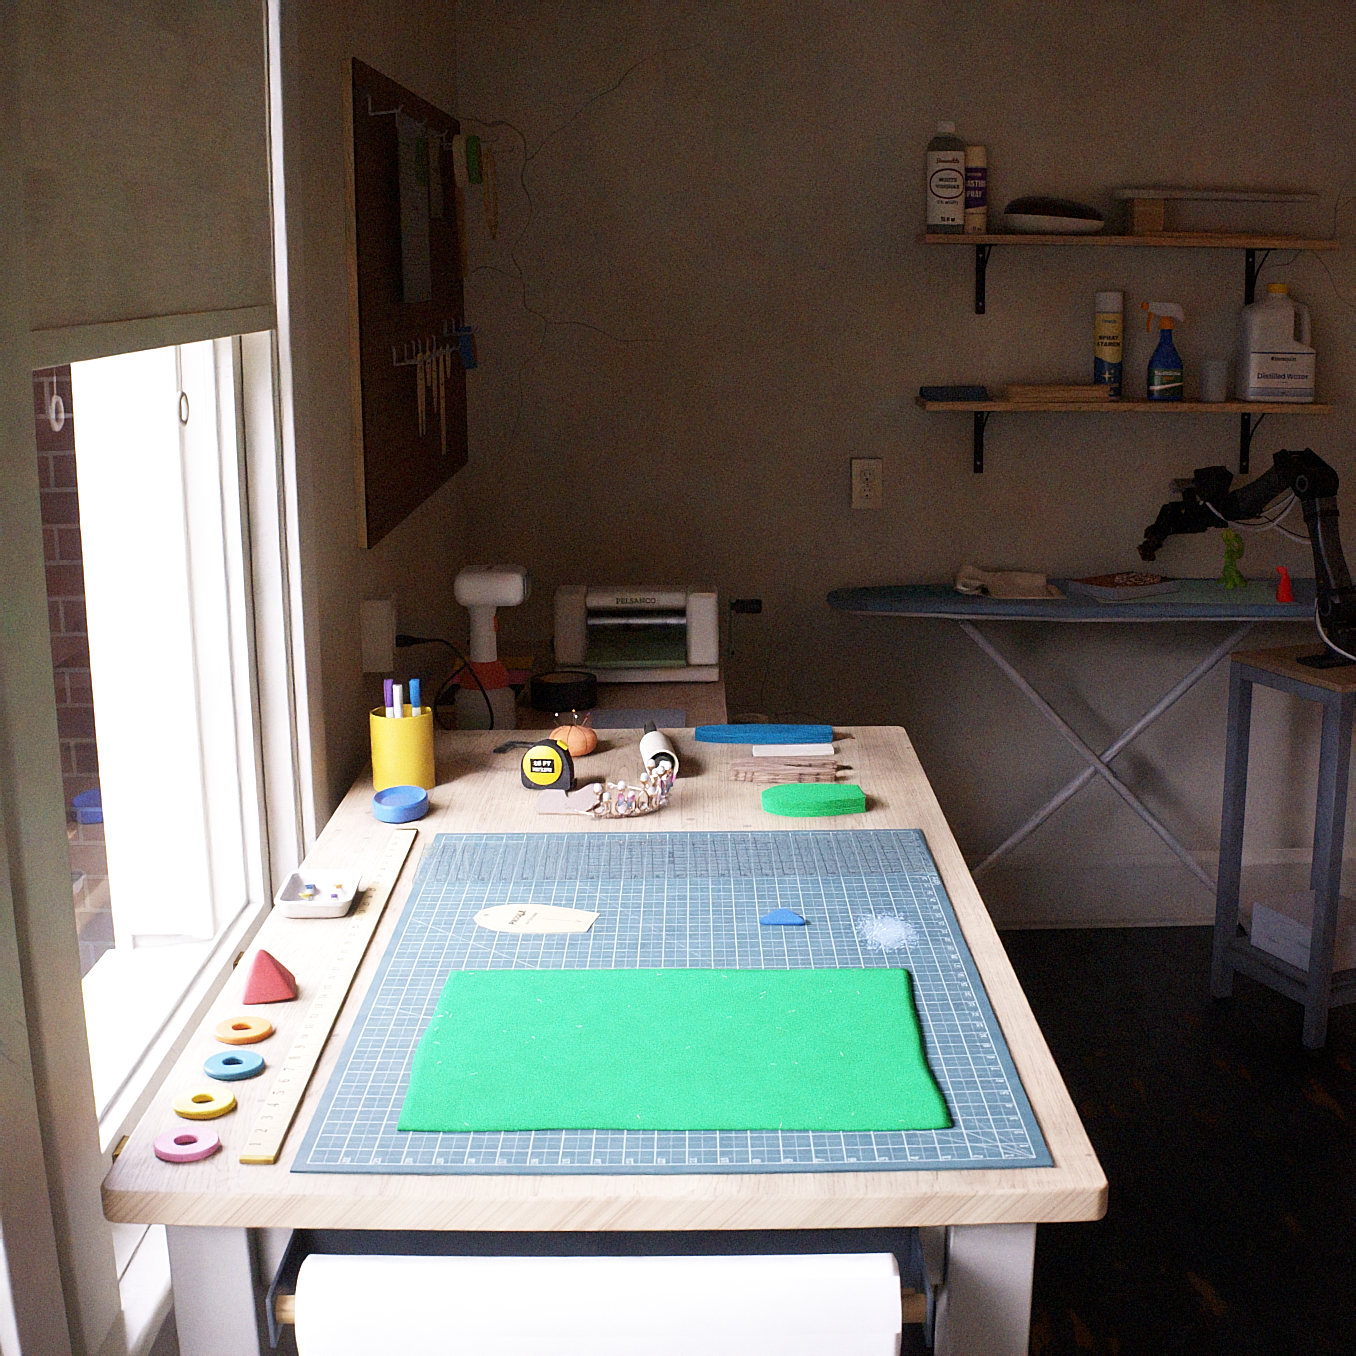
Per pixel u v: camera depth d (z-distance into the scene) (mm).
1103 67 4142
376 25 3067
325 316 2662
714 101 4164
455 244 3976
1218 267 4241
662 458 4343
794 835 2328
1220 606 3978
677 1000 1801
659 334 4281
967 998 1801
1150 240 4034
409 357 3325
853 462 4295
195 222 1934
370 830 2375
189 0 1892
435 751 2761
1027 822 4270
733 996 1809
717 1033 1721
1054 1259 3016
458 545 4196
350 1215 1428
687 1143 1508
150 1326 1559
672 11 4119
